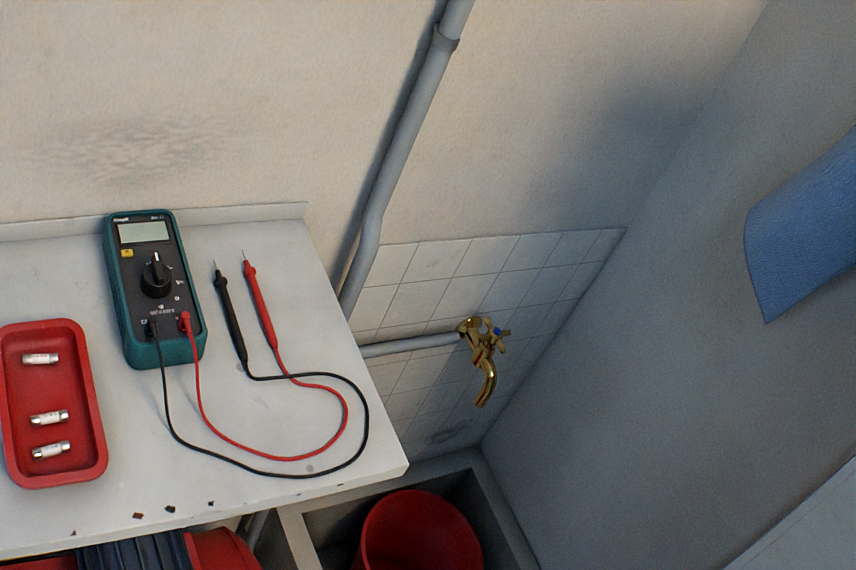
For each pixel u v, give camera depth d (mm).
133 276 749
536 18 886
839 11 946
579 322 1505
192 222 868
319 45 778
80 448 639
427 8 804
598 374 1469
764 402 1137
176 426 701
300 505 1526
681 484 1298
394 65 846
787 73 1045
